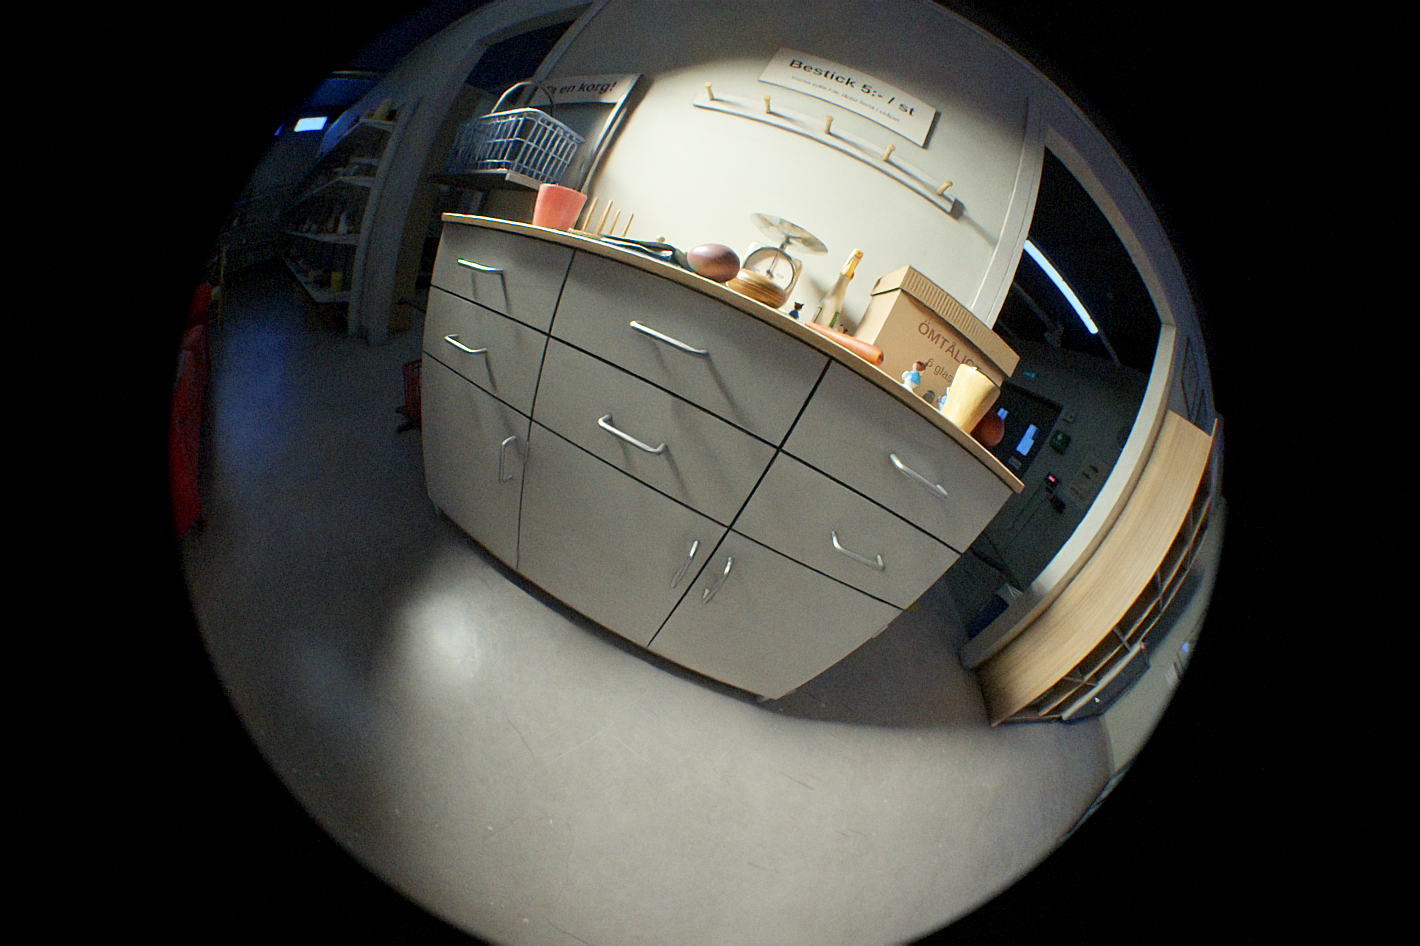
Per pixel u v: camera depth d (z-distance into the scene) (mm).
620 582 625
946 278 610
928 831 328
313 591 358
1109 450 1449
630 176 700
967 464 364
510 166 679
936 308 429
